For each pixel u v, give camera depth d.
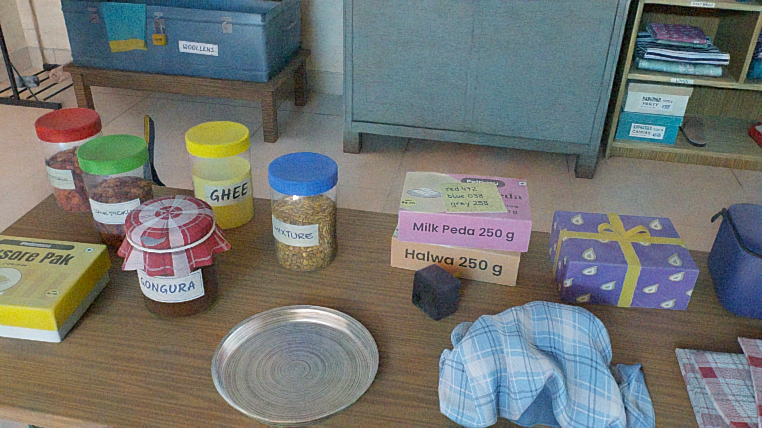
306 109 2.795
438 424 0.610
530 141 2.266
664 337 0.726
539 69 2.134
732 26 2.342
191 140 0.836
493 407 0.586
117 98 2.850
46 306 0.664
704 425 0.606
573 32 2.055
